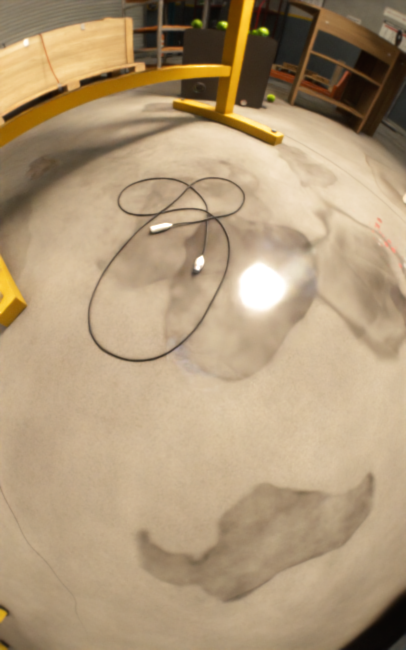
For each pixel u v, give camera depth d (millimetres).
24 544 186
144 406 301
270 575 210
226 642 130
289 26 1096
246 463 283
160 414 299
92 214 412
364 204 525
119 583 189
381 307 393
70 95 241
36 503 225
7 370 293
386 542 216
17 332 316
